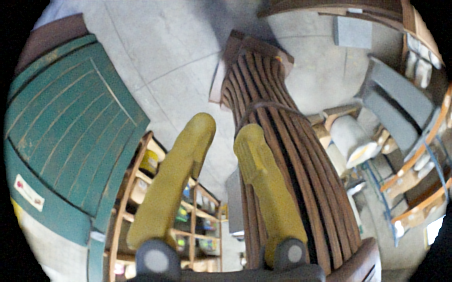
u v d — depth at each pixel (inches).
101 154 23.75
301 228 2.37
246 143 3.80
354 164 38.50
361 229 54.52
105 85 26.24
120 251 28.06
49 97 8.83
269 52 25.08
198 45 29.55
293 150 10.14
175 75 35.19
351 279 2.62
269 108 14.20
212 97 36.05
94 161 21.24
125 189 31.53
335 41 24.96
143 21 21.72
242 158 3.93
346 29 20.01
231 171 74.70
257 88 19.56
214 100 36.78
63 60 10.27
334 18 19.65
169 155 2.77
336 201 7.63
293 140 11.62
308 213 6.46
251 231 9.24
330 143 53.79
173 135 52.86
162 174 2.45
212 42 29.27
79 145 17.62
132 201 37.13
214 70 35.19
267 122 12.59
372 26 16.62
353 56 27.95
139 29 23.10
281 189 3.06
